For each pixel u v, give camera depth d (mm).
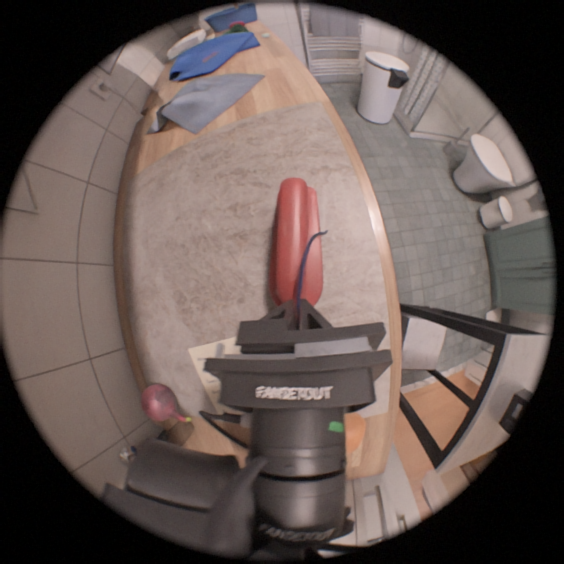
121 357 301
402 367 708
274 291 205
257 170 248
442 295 927
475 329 252
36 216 117
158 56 285
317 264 195
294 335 97
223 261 258
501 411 116
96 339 250
